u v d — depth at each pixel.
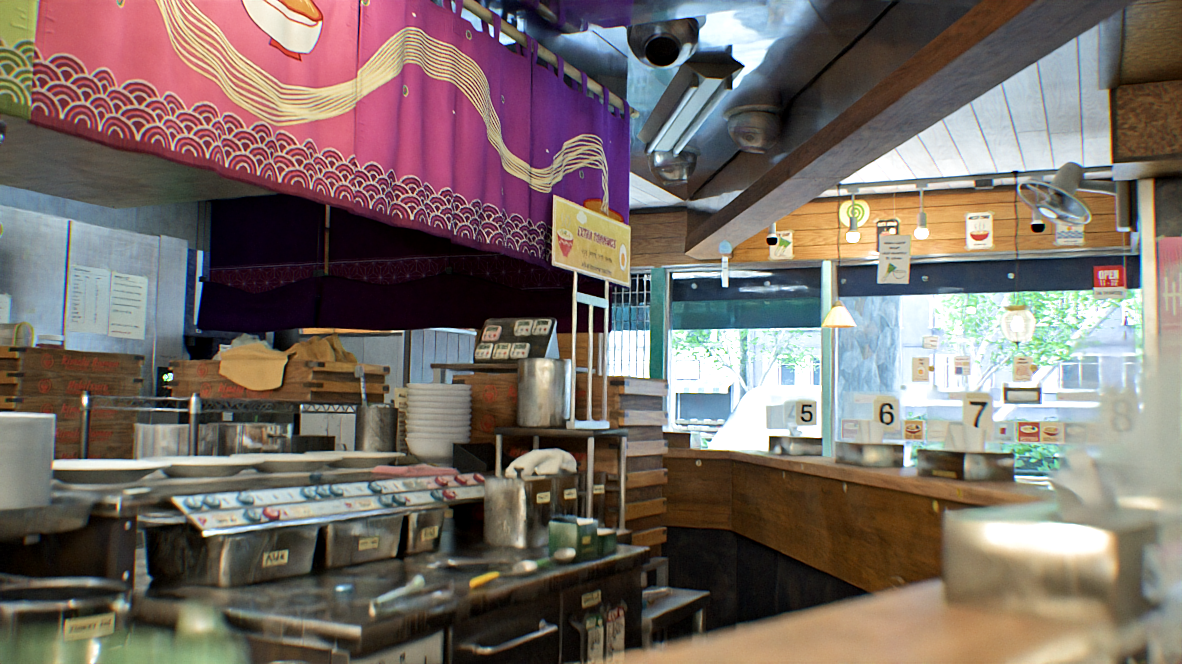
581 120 3.158
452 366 3.468
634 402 3.340
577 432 2.954
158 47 1.718
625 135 3.447
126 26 1.671
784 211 4.862
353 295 4.222
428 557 2.308
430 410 3.141
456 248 4.078
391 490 2.561
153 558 2.051
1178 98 3.875
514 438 3.371
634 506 3.279
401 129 2.343
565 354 6.772
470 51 2.581
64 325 4.657
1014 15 2.440
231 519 2.036
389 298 4.138
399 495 2.532
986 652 0.652
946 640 0.687
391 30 2.282
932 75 2.885
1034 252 5.633
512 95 2.808
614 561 2.539
